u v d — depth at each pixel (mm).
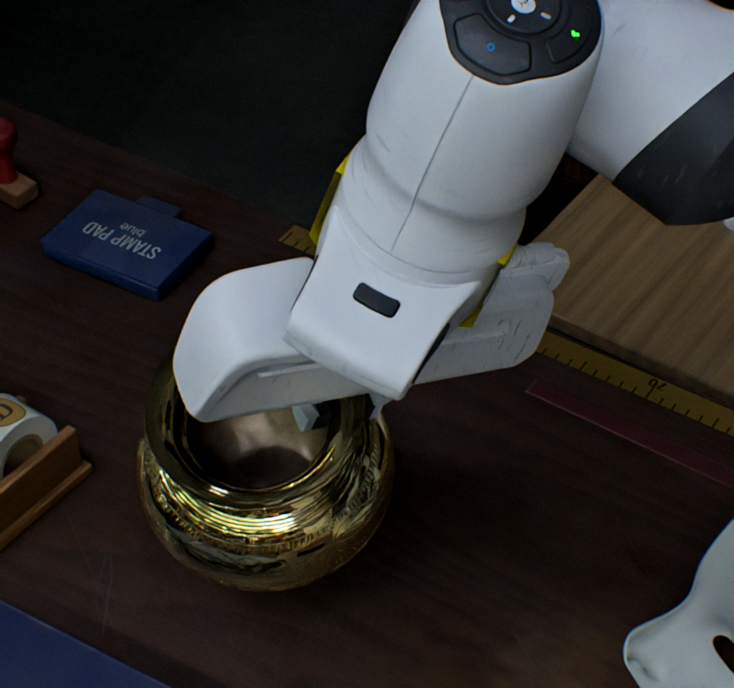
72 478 1094
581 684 989
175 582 1043
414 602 1032
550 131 714
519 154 717
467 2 697
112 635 1014
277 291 843
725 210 788
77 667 943
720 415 1144
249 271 846
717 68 761
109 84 3009
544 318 909
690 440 1129
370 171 768
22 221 1292
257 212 1300
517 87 692
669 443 1126
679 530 1073
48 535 1070
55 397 1158
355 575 1047
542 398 1156
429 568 1051
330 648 1008
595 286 1357
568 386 1165
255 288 841
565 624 1020
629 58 764
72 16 3168
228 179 2813
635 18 766
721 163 761
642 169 780
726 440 1128
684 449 1122
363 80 3016
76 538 1068
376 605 1031
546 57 693
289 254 1264
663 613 1026
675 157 767
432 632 1016
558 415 1145
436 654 1004
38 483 1069
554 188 2597
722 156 759
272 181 2809
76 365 1180
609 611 1027
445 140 715
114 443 1127
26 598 1034
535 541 1067
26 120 1385
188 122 2927
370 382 778
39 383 1167
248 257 1262
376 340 775
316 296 779
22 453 1082
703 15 774
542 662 1000
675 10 771
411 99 716
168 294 1233
